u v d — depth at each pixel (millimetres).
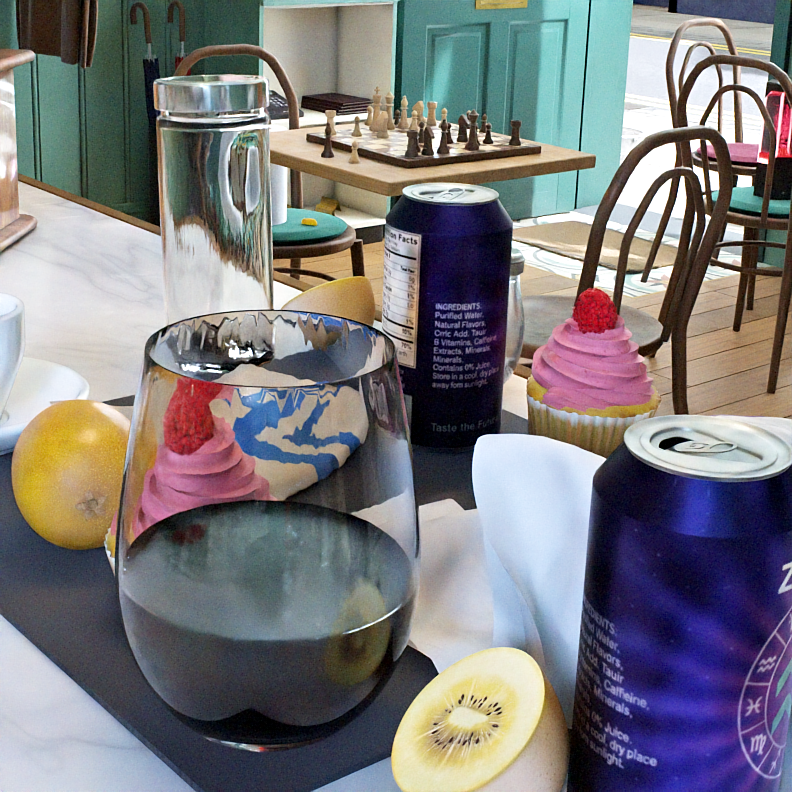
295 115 3874
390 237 669
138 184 5197
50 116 4915
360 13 5347
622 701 387
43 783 438
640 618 378
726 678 375
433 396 673
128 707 474
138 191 5204
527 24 5669
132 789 436
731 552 365
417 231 654
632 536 374
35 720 470
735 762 384
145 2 5031
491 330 672
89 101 4992
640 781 389
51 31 4607
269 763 446
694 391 3975
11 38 4757
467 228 652
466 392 674
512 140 3207
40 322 880
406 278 664
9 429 644
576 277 5082
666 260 5306
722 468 373
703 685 376
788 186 4075
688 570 368
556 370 676
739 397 3938
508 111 5726
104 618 529
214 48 3716
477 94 5605
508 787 394
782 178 4067
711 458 380
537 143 3337
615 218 5994
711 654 373
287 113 5100
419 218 656
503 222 664
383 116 3235
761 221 3956
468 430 680
